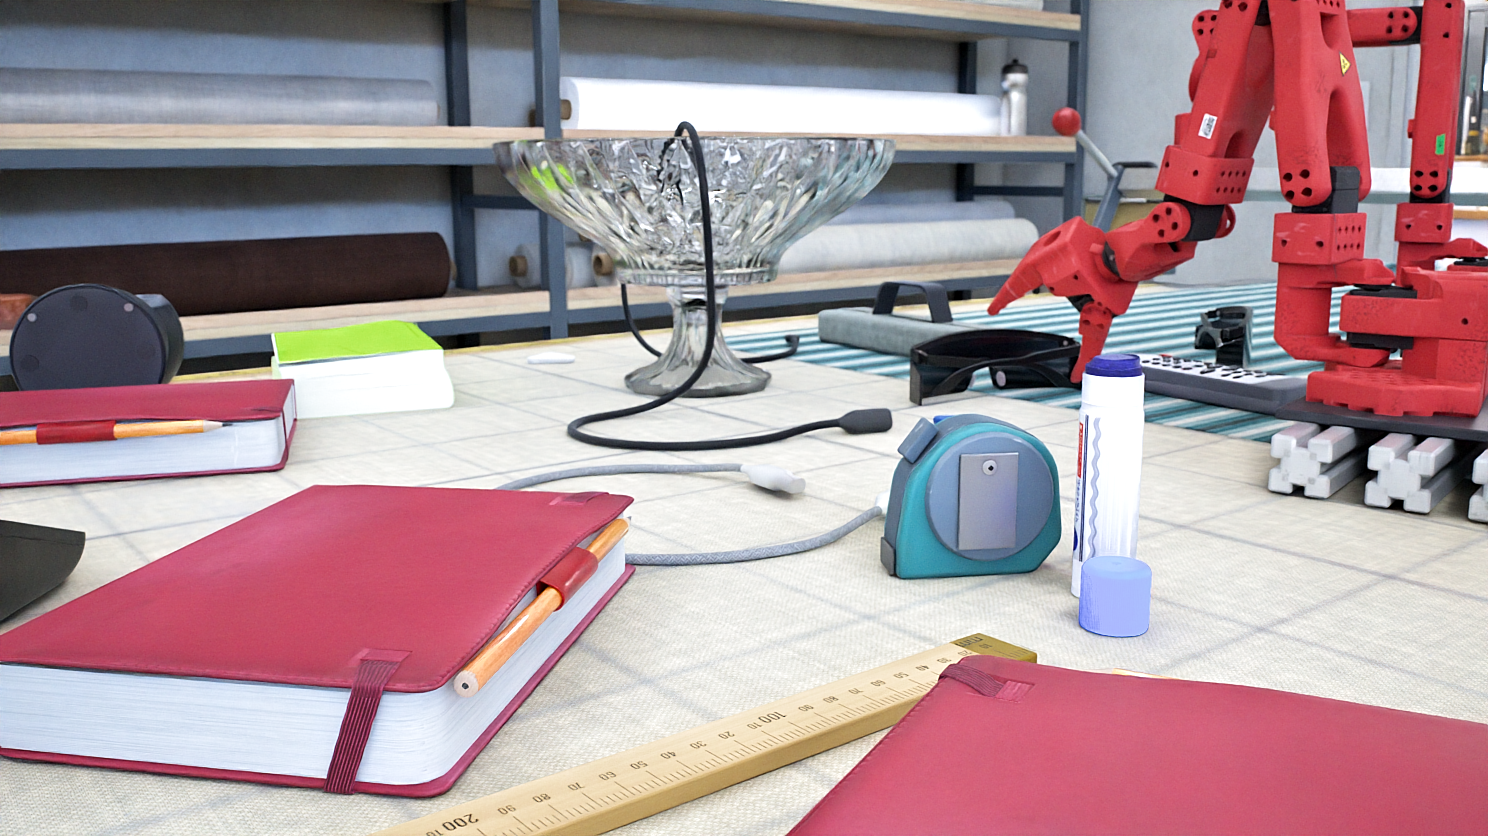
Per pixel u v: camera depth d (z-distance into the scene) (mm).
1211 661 437
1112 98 3746
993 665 349
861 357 1146
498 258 3084
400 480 704
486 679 354
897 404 921
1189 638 459
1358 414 676
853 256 3188
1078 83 3573
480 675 351
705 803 342
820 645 456
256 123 2432
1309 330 740
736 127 3112
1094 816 266
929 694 331
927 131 3503
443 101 2941
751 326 1391
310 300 2561
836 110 3284
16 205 2446
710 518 623
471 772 360
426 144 2453
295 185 2766
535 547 448
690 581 528
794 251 3071
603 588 502
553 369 1095
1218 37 742
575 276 2877
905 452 526
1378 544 571
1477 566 537
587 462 745
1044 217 3999
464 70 2913
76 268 2279
